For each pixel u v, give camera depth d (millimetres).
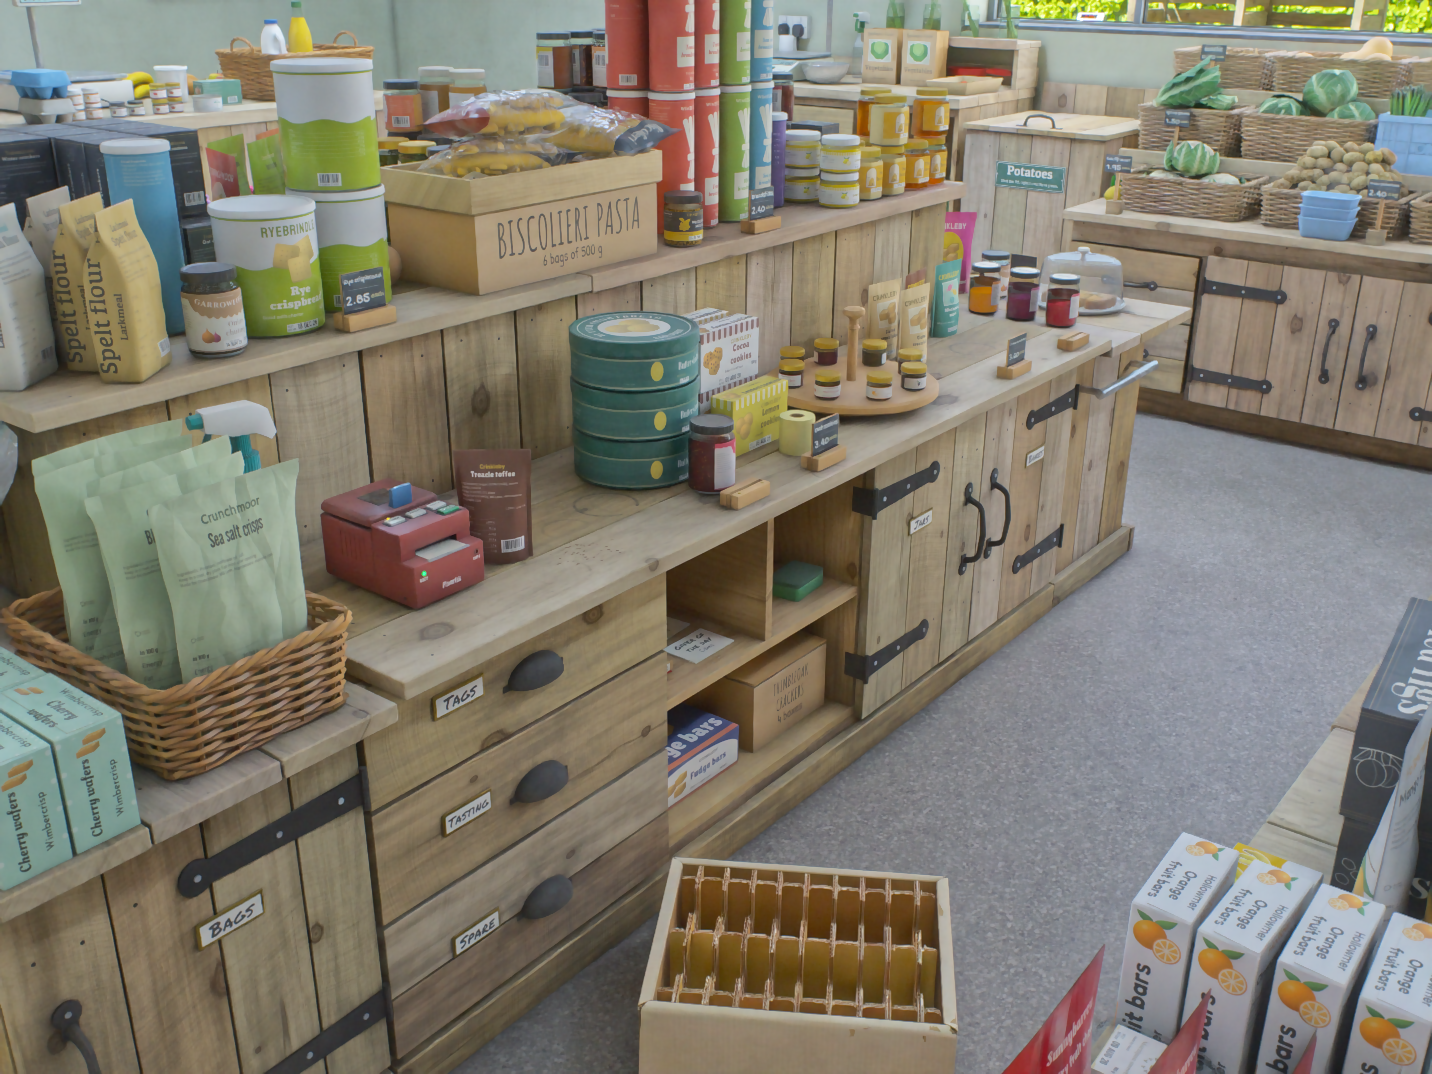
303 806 1558
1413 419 3998
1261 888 925
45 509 1409
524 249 2091
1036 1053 755
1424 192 4124
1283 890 923
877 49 5409
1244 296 4184
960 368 2706
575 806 1967
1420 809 1127
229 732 1409
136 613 1391
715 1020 1815
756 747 2445
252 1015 1579
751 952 1971
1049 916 2193
